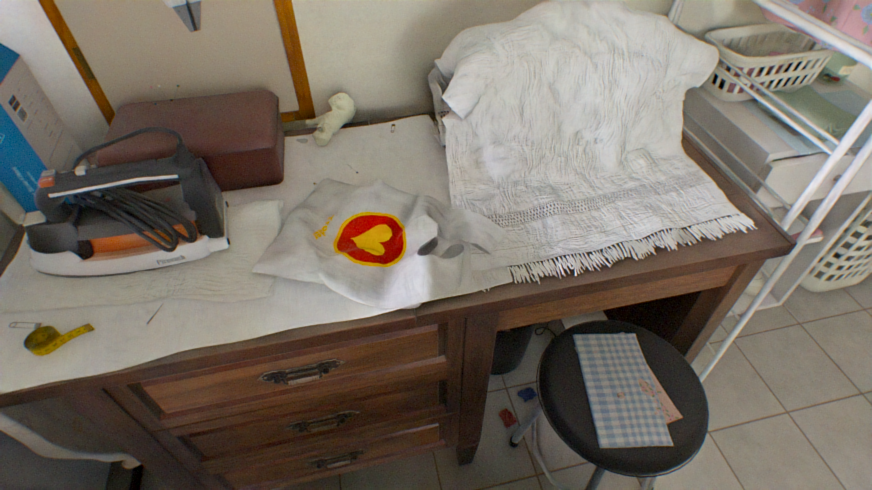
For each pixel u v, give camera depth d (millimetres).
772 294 1580
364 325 707
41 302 731
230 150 845
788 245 813
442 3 1036
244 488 1076
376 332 723
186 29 929
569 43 813
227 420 848
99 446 1057
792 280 1497
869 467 1287
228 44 965
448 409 1016
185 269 774
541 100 827
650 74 827
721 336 1567
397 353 819
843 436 1344
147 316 717
